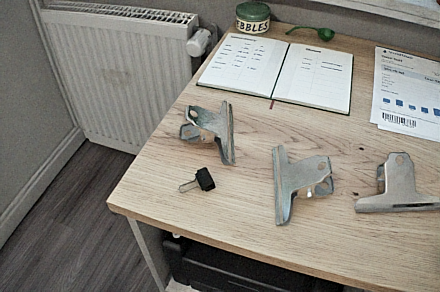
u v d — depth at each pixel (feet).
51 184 4.817
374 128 1.997
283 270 2.075
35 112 4.312
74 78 3.994
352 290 1.812
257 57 2.473
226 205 1.656
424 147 1.880
